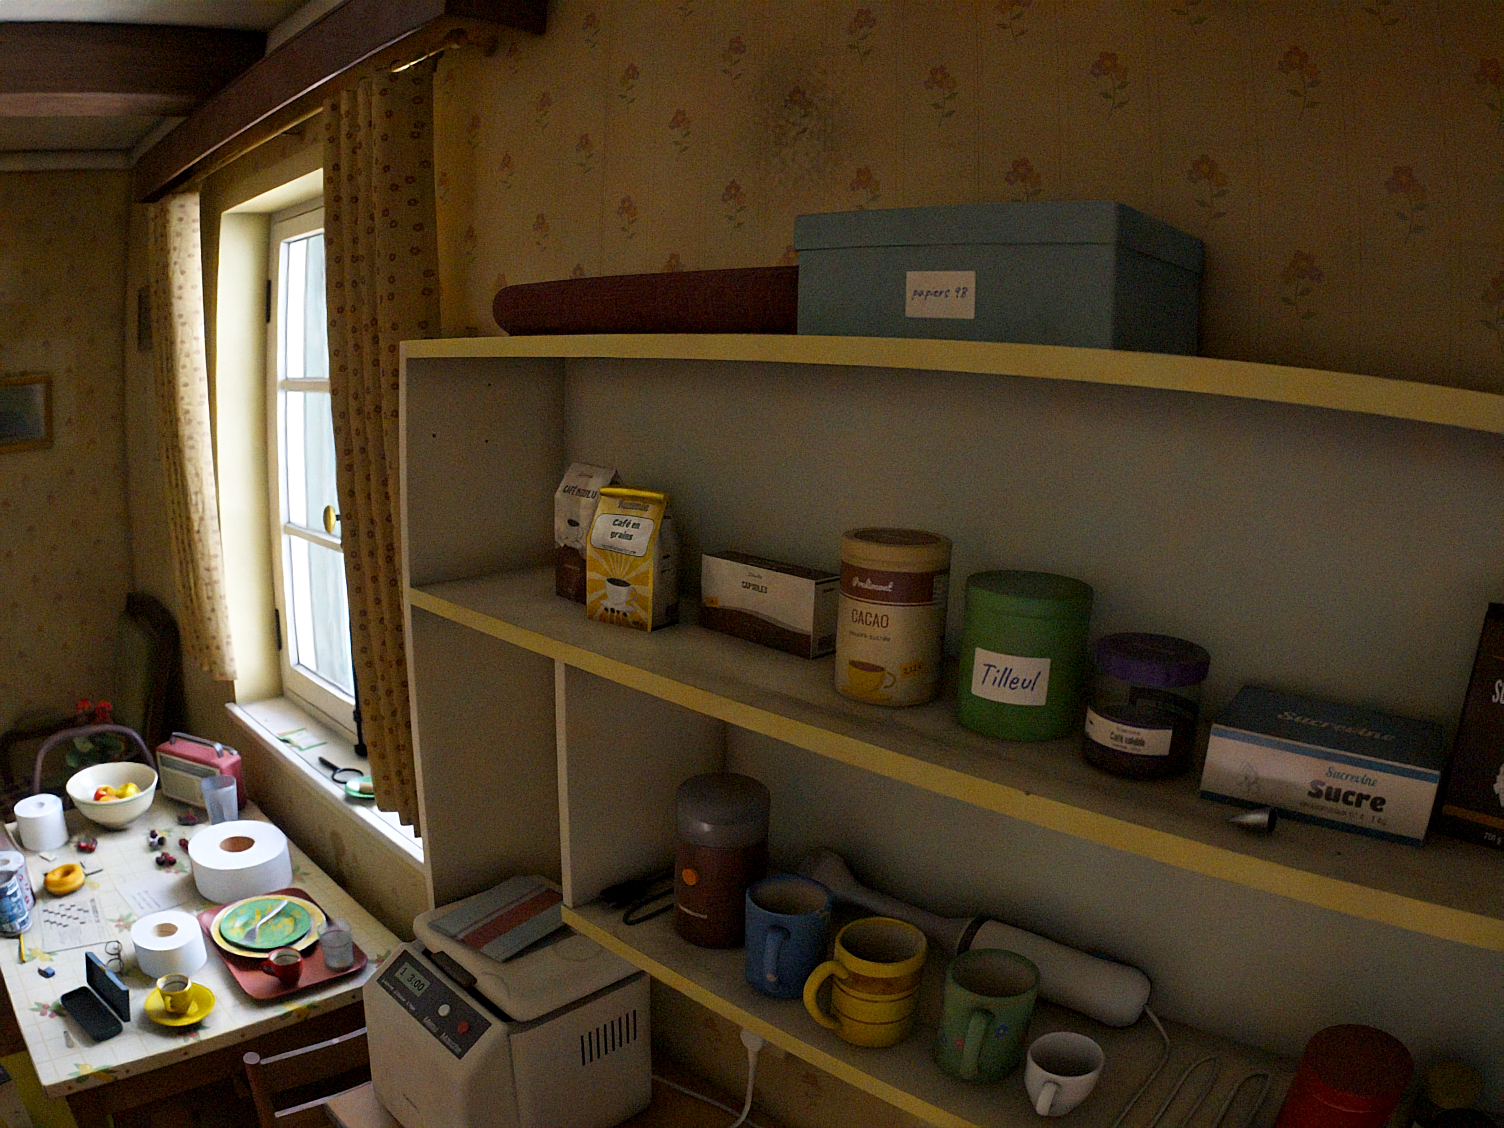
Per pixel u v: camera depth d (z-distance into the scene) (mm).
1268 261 696
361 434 1495
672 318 991
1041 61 799
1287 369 491
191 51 1786
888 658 807
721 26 1046
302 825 2241
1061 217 622
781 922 866
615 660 920
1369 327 646
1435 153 575
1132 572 811
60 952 1547
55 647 2975
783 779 1120
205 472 2234
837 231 762
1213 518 754
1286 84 650
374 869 1972
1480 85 531
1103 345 620
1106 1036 803
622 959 1155
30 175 2596
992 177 857
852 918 1034
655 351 832
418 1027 1077
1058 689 731
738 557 1015
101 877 1854
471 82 1390
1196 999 796
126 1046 1332
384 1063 1138
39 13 1458
